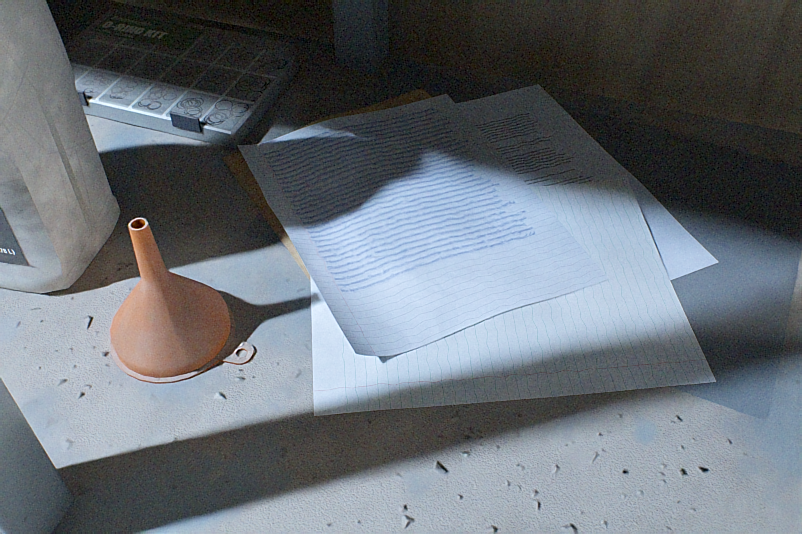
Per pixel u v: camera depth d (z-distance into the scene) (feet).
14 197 1.787
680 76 2.598
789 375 1.846
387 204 2.201
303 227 2.148
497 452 1.706
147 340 1.794
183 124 2.415
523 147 2.426
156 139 2.468
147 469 1.678
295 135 2.441
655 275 2.057
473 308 1.944
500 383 1.825
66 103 1.847
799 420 1.761
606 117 2.544
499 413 1.774
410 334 1.909
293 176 2.320
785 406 1.787
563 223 2.179
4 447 1.382
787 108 2.548
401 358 1.864
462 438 1.730
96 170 2.019
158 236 2.168
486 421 1.760
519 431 1.742
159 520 1.599
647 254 2.107
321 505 1.621
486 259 2.065
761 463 1.687
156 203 2.261
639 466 1.683
